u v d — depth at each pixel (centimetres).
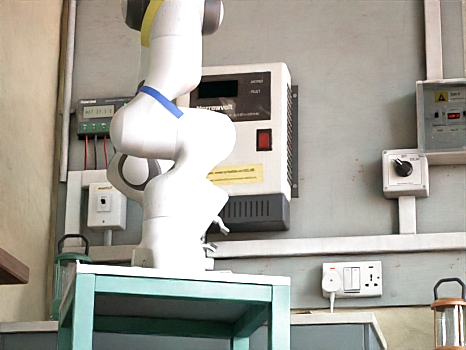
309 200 336.6
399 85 341.3
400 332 323.6
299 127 343.2
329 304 327.4
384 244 326.6
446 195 330.0
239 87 338.2
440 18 344.7
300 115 344.1
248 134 334.0
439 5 343.3
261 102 335.7
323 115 342.9
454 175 331.1
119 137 261.9
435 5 343.3
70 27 363.0
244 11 356.4
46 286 345.0
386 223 330.8
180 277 239.2
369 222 331.7
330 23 350.4
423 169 325.9
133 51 359.3
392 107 339.8
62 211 349.1
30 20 342.4
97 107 351.0
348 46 347.4
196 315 269.8
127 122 261.3
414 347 321.8
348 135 339.9
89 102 352.0
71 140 354.9
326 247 329.2
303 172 339.2
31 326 303.2
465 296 321.4
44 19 353.5
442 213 328.8
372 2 349.9
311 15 352.2
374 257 328.8
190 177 260.5
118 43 361.0
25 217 331.8
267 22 354.1
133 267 238.0
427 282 324.2
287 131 335.4
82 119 350.8
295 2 354.3
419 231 328.5
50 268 346.8
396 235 326.8
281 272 332.3
